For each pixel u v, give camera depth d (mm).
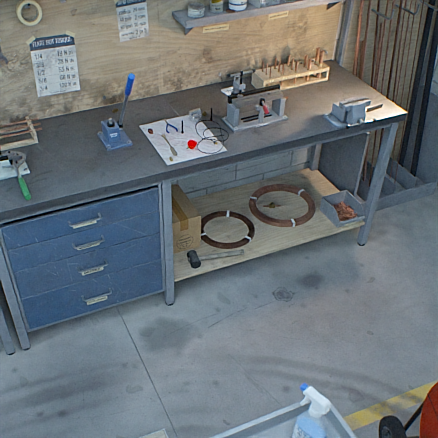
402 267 3477
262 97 2844
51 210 2572
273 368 2961
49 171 2644
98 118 2978
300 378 2915
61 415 2780
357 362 2982
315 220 3519
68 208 2765
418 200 3941
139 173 2624
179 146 2775
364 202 3768
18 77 2794
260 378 2918
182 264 3257
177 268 3234
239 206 3626
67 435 2704
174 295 3335
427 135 3861
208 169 2766
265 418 1787
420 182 4019
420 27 3524
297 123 2919
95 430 2720
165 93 3154
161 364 2988
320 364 2976
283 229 3463
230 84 3226
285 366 2969
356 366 2964
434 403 2361
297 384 2890
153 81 3081
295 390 2865
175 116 2983
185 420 2753
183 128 2892
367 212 3447
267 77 3116
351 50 3436
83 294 2968
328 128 2881
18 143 2783
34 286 2808
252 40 3151
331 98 3098
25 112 2919
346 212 3507
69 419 2764
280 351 3038
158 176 2635
